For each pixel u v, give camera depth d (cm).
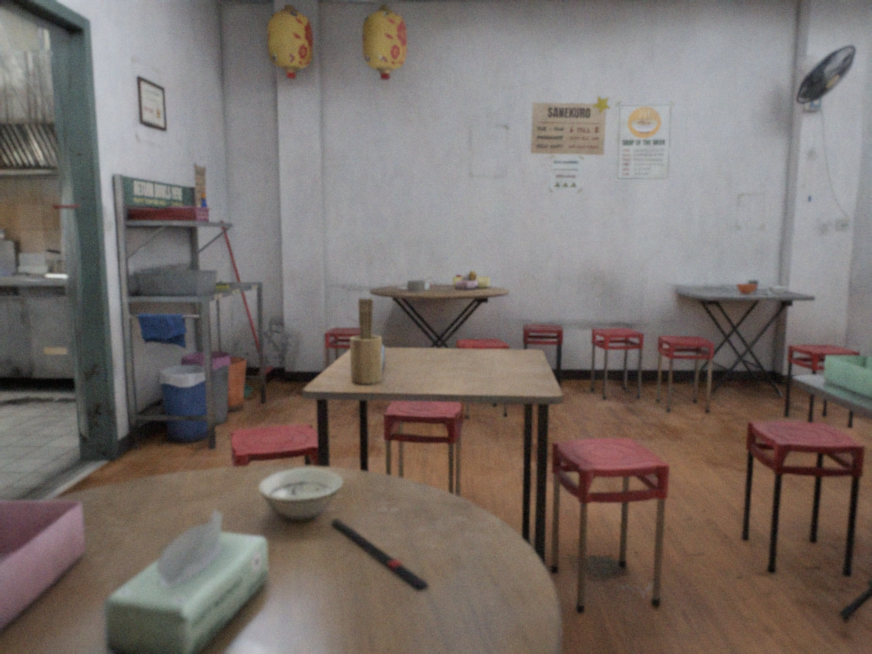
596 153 513.8
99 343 338.0
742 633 197.9
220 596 72.1
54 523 83.1
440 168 518.8
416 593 81.0
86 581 83.7
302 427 245.1
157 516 102.9
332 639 71.9
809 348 413.6
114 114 348.5
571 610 209.9
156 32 397.5
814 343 514.8
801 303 510.8
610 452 217.7
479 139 515.0
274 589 81.9
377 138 516.9
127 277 354.3
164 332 349.4
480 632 73.1
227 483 116.5
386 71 468.3
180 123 433.2
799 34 496.1
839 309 510.7
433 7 502.6
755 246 520.6
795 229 503.3
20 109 443.6
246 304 516.5
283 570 86.5
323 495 98.9
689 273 524.8
